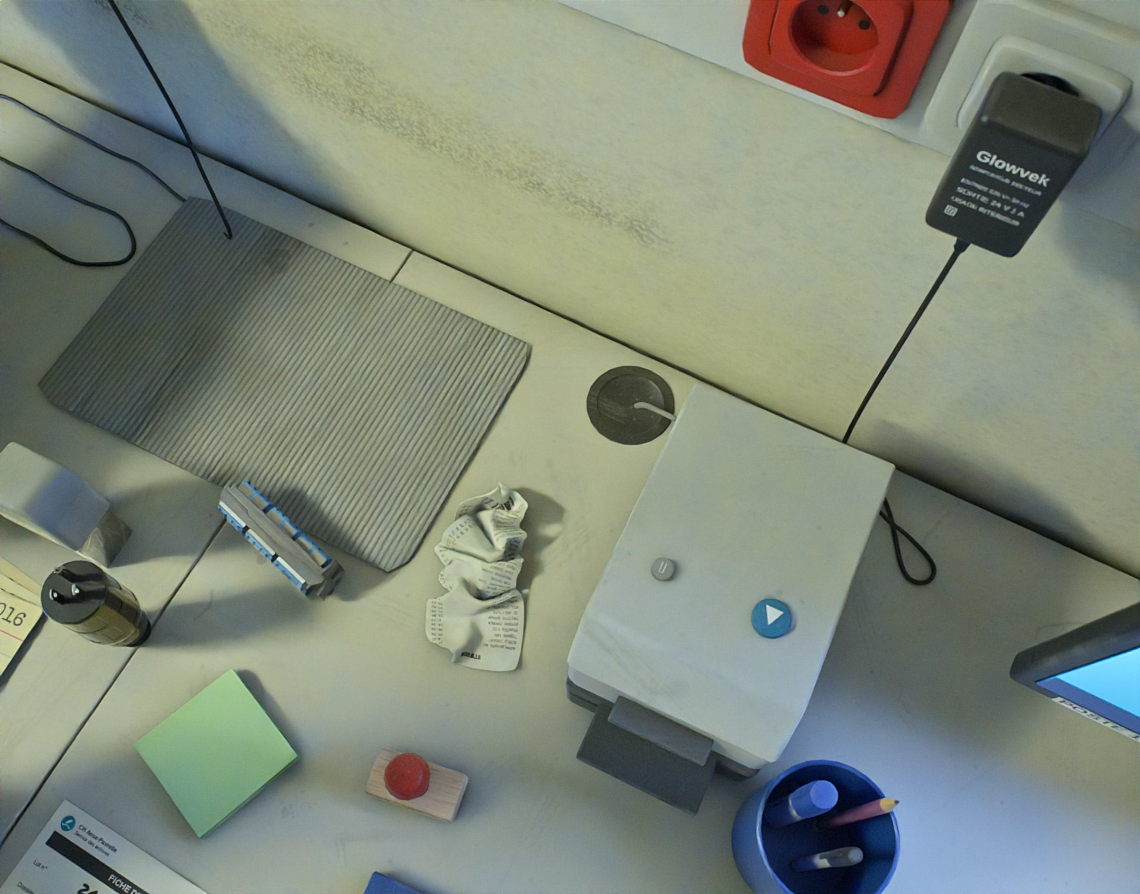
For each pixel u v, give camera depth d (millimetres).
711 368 796
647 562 582
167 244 839
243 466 761
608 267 746
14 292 823
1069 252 527
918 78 447
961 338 624
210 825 655
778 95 532
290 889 650
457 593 707
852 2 435
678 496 598
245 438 770
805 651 562
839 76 458
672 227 669
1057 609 728
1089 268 530
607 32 552
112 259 837
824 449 611
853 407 747
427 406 782
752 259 657
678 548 585
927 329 633
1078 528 739
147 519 747
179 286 823
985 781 680
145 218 853
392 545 738
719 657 561
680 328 769
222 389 786
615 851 661
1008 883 656
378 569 734
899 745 689
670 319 765
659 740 586
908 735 692
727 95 549
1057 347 591
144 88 854
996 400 659
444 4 594
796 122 541
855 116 491
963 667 711
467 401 784
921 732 693
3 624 710
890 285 615
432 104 681
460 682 703
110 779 675
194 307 815
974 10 409
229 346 801
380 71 678
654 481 602
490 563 715
